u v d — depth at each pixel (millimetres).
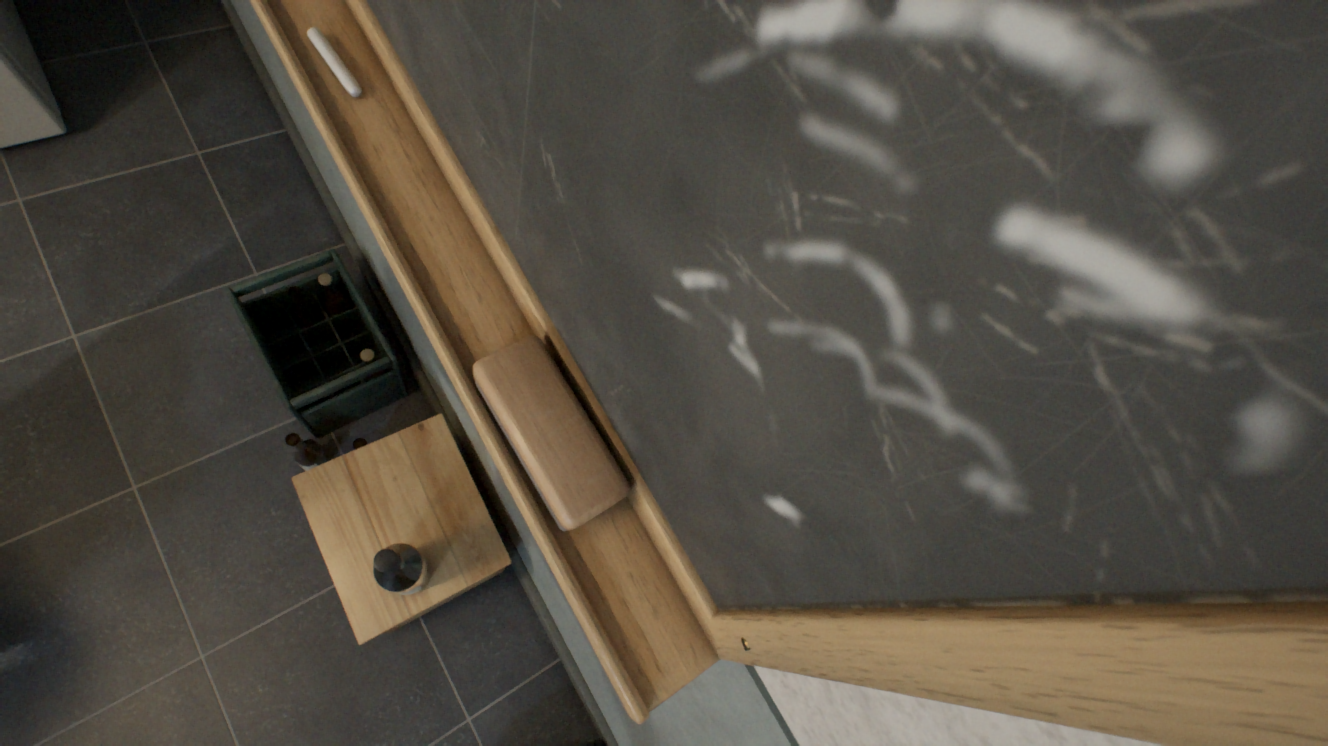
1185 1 79
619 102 205
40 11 1709
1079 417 115
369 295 1646
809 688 309
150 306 1511
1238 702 106
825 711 304
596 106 219
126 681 1255
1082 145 96
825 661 237
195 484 1403
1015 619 144
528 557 1246
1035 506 132
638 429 326
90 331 1462
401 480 1165
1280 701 100
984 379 130
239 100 1755
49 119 1514
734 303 198
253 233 1632
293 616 1359
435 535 1146
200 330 1519
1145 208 93
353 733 1311
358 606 1078
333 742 1298
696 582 342
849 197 139
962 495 149
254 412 1483
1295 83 74
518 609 1467
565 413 351
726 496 266
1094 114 93
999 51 100
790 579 248
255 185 1679
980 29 101
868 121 127
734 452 242
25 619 1252
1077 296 106
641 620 355
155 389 1451
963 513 151
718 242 191
